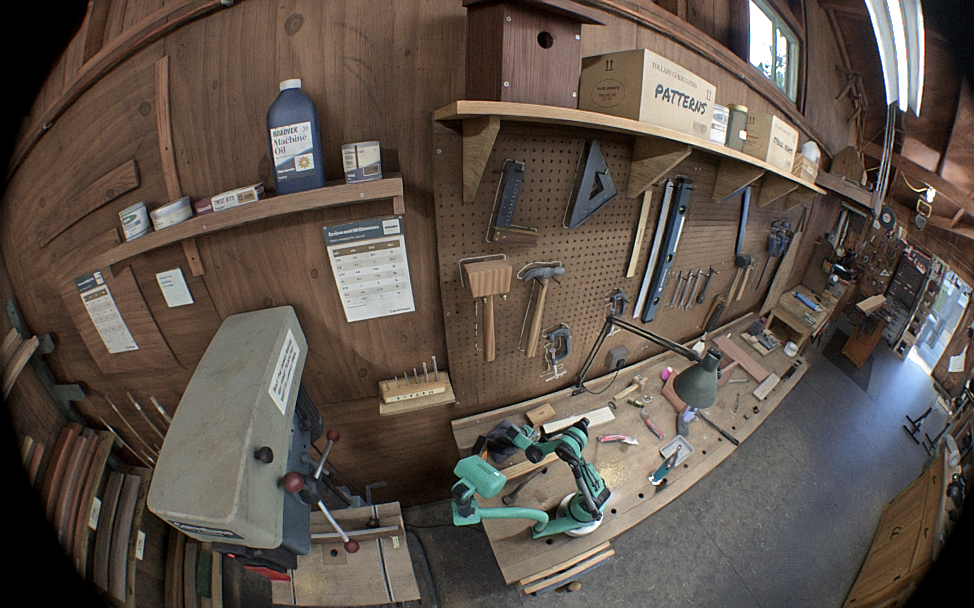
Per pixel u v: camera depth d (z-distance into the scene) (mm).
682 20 579
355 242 640
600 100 533
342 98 476
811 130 1098
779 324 2549
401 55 472
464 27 478
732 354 1374
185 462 230
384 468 1139
